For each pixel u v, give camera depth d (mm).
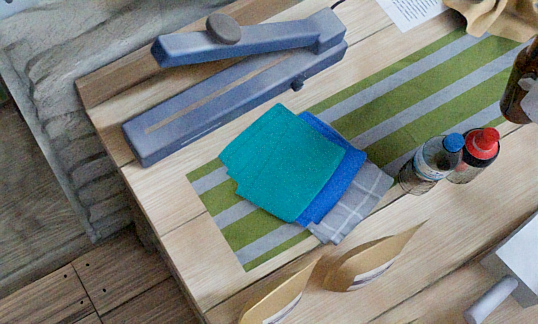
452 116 1224
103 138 1215
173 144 1152
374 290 1105
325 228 1133
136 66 1193
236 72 1193
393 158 1192
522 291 1062
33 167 2142
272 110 1227
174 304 1974
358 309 1094
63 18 1026
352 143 1204
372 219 1151
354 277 1006
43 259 2059
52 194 2107
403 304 1095
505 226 1144
